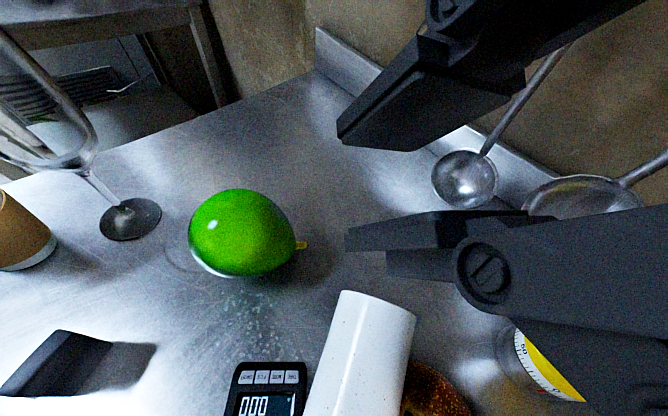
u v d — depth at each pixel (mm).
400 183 427
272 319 302
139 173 386
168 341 284
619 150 325
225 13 737
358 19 462
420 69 58
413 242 56
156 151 410
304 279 329
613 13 54
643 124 304
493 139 272
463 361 301
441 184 351
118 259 322
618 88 301
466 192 345
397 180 430
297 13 553
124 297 302
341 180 418
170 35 1086
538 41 59
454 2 53
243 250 253
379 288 333
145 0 713
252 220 259
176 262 326
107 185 371
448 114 75
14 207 276
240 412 247
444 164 343
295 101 507
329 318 309
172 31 1051
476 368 299
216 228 248
